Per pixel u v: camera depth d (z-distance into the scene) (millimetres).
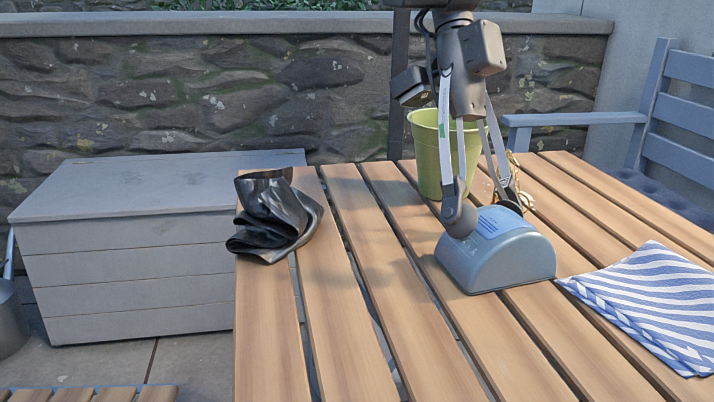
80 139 1600
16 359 1383
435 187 664
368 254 546
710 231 1197
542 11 2195
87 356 1403
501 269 476
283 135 1718
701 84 1322
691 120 1363
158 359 1400
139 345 1450
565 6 2022
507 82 1780
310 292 479
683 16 1442
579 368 390
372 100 1720
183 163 1568
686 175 1393
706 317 431
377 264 527
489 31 514
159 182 1425
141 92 1571
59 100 1536
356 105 1718
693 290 461
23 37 1444
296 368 387
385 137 1789
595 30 1732
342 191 702
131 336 1442
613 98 1774
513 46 1726
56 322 1377
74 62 1497
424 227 606
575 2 1954
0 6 4053
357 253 548
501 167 583
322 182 1822
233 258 1389
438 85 584
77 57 1493
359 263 531
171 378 1335
